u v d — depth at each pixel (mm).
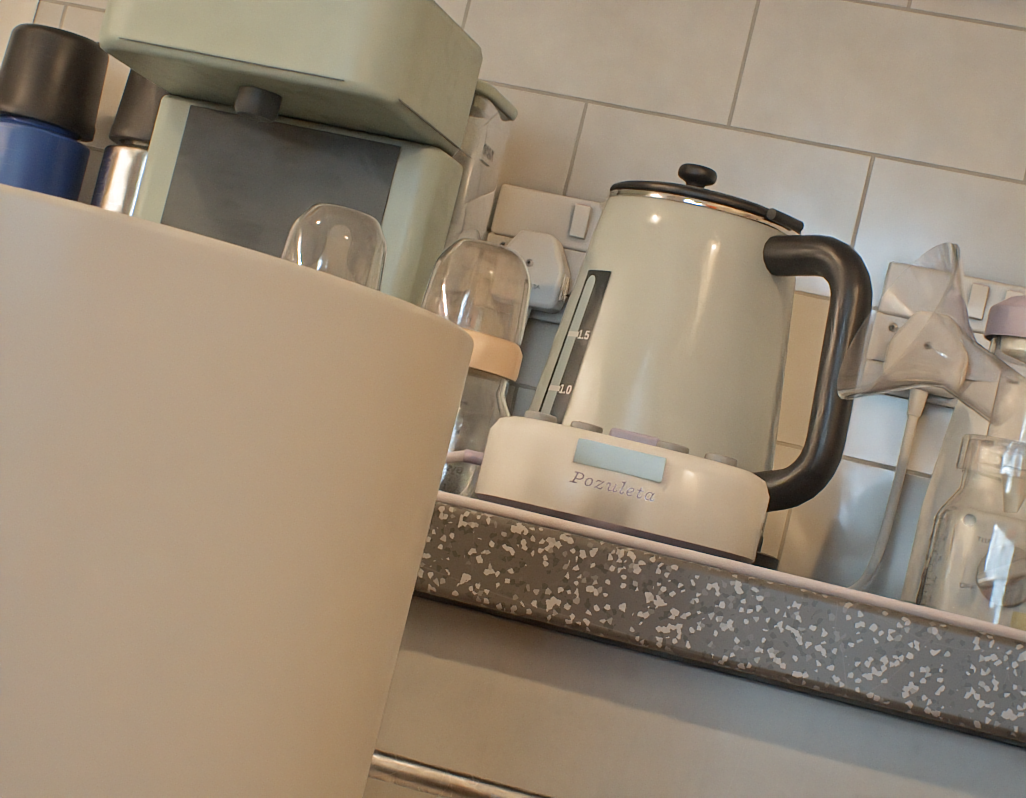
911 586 1411
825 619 970
